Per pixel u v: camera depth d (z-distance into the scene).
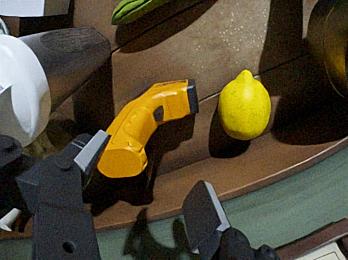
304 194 0.222
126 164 0.164
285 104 0.290
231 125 0.245
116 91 0.288
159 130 0.326
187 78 0.274
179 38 0.243
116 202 0.384
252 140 0.327
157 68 0.267
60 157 0.055
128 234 0.330
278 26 0.223
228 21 0.227
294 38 0.229
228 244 0.062
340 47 0.130
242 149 0.323
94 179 0.403
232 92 0.232
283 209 0.226
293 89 0.274
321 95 0.275
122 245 0.314
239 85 0.230
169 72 0.270
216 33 0.237
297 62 0.249
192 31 0.237
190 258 0.239
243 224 0.242
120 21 0.209
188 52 0.253
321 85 0.265
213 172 0.317
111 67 0.267
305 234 0.180
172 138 0.334
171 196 0.322
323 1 0.149
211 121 0.313
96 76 0.275
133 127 0.184
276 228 0.211
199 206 0.095
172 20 0.230
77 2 0.210
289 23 0.217
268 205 0.244
